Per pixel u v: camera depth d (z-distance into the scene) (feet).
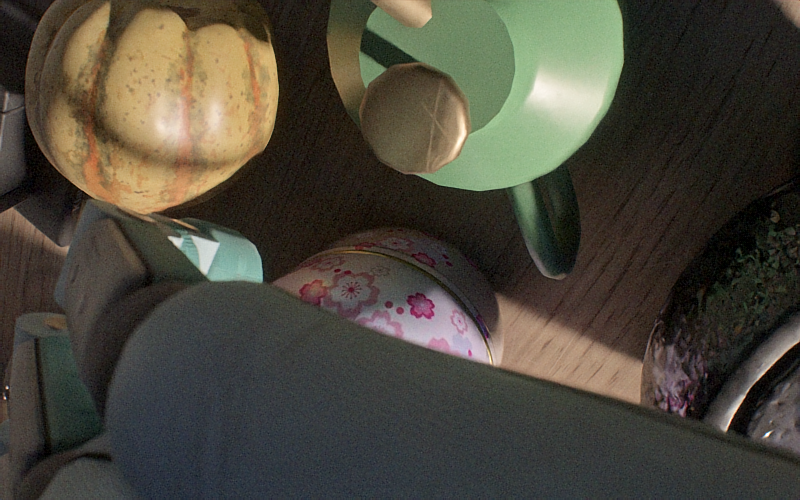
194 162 0.663
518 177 0.567
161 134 0.623
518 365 0.894
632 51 0.686
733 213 0.713
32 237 1.160
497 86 0.466
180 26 0.617
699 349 0.539
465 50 0.463
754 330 0.490
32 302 1.242
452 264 0.769
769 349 0.484
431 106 0.399
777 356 0.485
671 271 0.768
